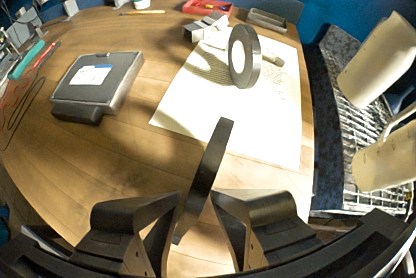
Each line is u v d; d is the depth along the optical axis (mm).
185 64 250
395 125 254
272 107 224
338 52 390
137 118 204
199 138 197
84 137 187
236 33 182
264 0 336
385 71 325
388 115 318
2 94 218
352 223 823
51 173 159
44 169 159
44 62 261
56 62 260
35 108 201
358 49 335
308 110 229
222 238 151
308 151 199
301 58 291
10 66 257
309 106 233
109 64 213
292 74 261
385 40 245
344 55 386
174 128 200
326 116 324
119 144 187
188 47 272
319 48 392
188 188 172
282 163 189
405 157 205
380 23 212
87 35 305
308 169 188
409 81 276
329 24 332
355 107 308
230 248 72
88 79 199
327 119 318
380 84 383
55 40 315
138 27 307
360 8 222
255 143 198
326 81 342
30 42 339
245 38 161
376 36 259
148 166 179
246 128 206
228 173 182
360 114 296
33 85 228
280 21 357
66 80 199
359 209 194
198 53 264
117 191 163
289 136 206
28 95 215
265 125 210
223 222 86
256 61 160
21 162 154
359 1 205
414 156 331
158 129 199
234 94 228
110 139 189
